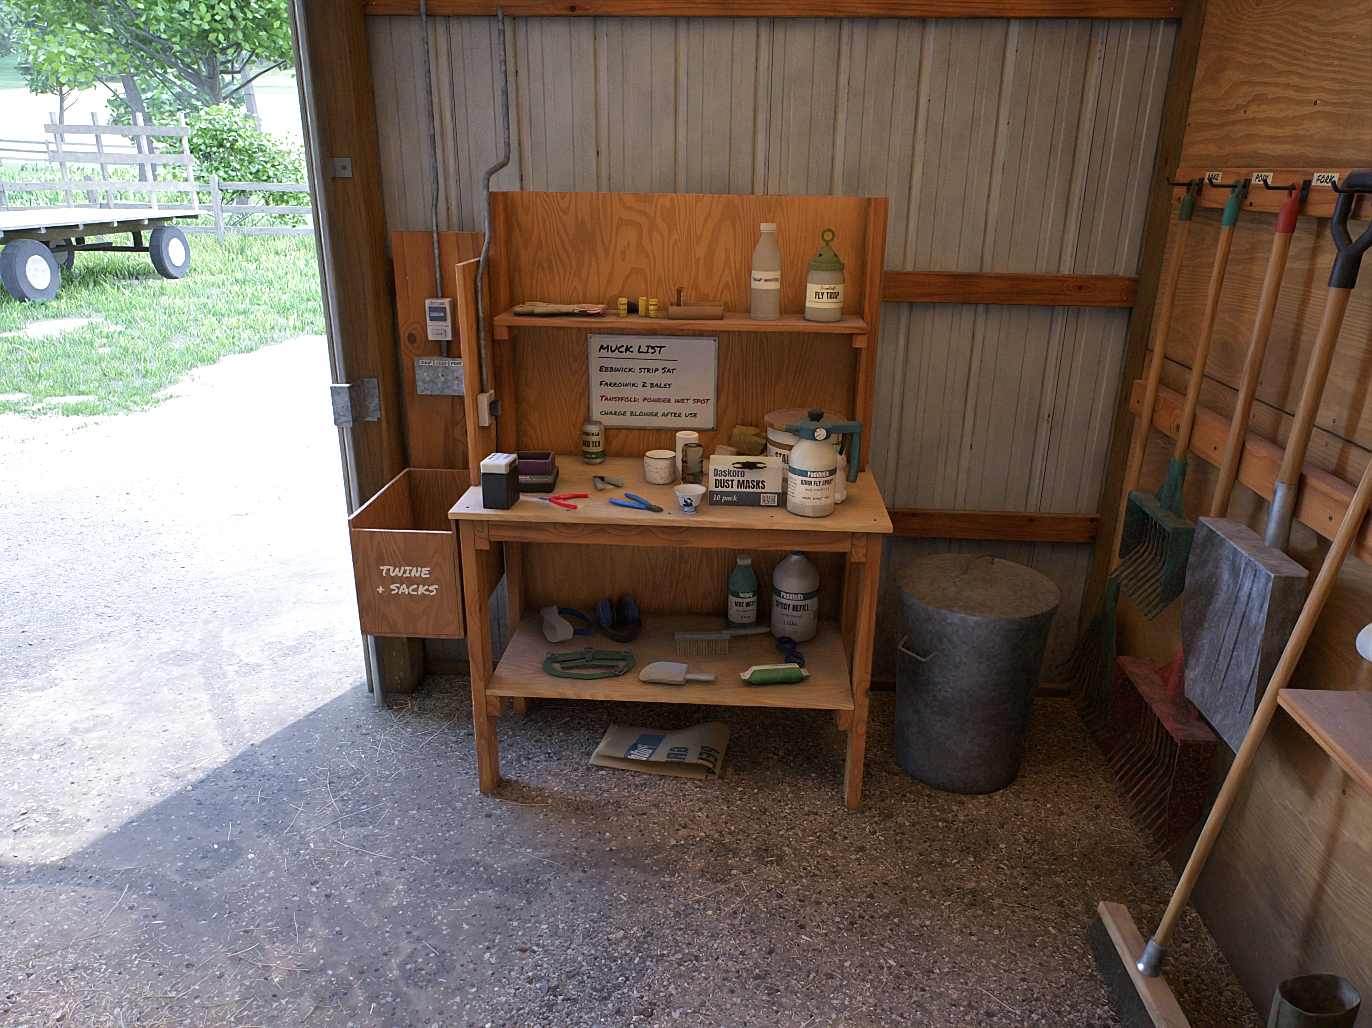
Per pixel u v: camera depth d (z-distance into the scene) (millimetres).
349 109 2648
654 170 2833
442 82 2794
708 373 2825
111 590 4028
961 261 2874
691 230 2696
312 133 2592
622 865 2487
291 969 2150
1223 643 2092
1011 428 3035
